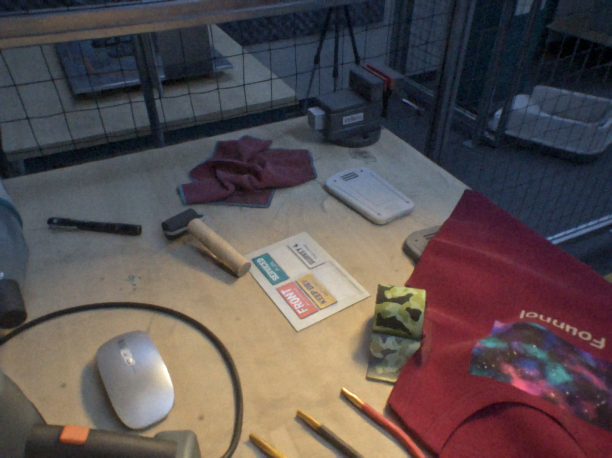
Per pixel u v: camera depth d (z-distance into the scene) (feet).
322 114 2.843
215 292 2.018
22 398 1.232
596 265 6.476
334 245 2.243
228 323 1.887
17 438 1.198
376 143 2.994
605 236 6.929
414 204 2.489
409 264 2.138
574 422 1.513
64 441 1.239
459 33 3.715
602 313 1.886
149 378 1.622
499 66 8.109
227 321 1.895
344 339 1.821
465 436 1.527
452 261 2.069
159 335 1.848
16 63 5.526
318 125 2.872
